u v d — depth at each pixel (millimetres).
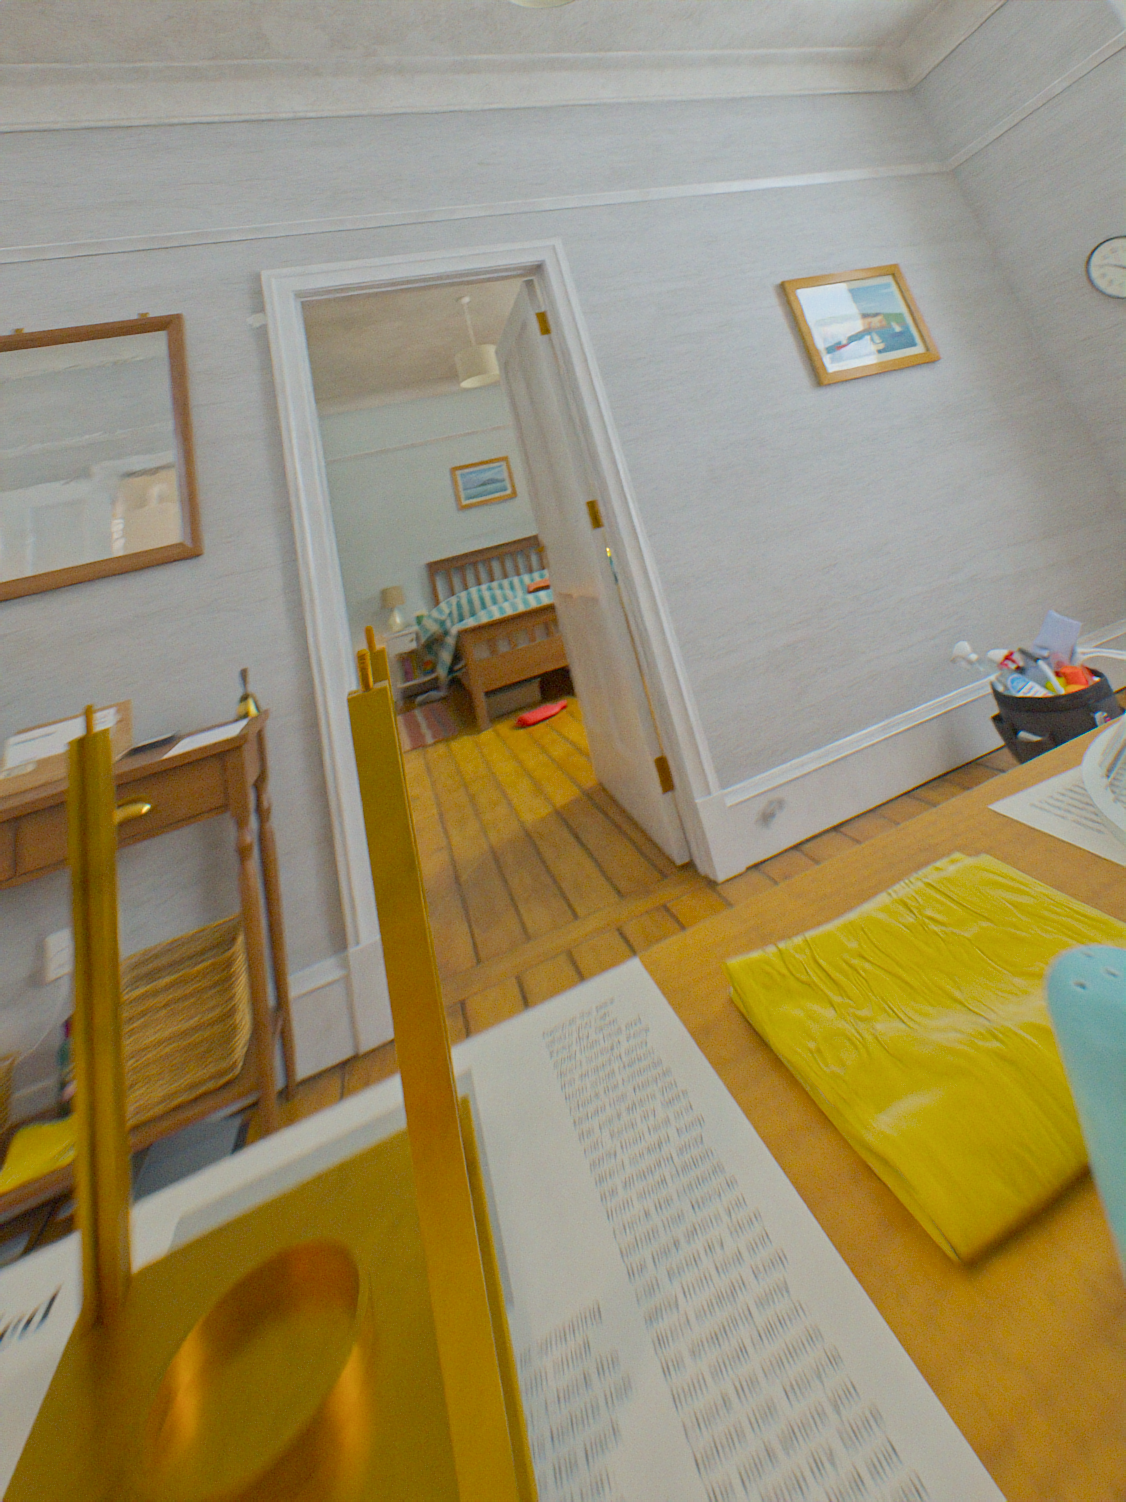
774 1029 296
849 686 2138
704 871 1883
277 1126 1257
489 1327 172
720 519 2240
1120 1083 178
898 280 2785
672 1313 208
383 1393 197
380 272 2252
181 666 1729
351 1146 301
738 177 2824
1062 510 2599
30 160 2116
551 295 2396
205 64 2233
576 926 1801
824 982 312
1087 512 2625
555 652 4294
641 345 2411
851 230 2870
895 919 339
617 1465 177
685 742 1946
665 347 2432
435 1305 171
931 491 2484
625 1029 328
